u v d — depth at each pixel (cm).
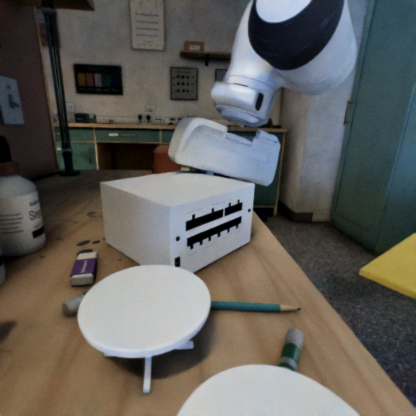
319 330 21.7
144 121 270.1
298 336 19.3
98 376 17.2
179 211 25.2
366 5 205.7
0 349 19.1
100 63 263.8
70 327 21.2
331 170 245.4
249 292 26.4
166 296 18.0
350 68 34.3
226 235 32.4
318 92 36.4
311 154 239.1
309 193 250.7
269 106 39.5
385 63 182.4
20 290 25.7
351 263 181.8
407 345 114.2
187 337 14.8
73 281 26.1
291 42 26.0
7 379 16.9
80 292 25.6
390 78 178.0
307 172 244.1
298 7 24.2
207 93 280.7
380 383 17.4
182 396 16.1
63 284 26.8
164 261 26.6
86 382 16.8
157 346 13.9
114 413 15.1
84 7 71.2
